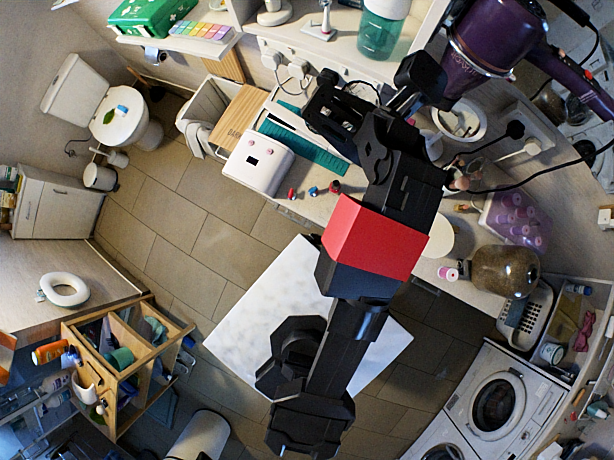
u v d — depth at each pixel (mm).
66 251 1002
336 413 237
